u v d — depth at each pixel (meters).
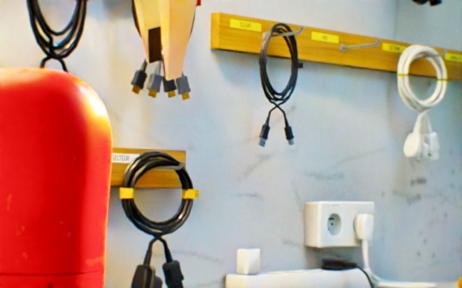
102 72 1.765
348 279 2.048
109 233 1.770
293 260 2.055
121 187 1.725
